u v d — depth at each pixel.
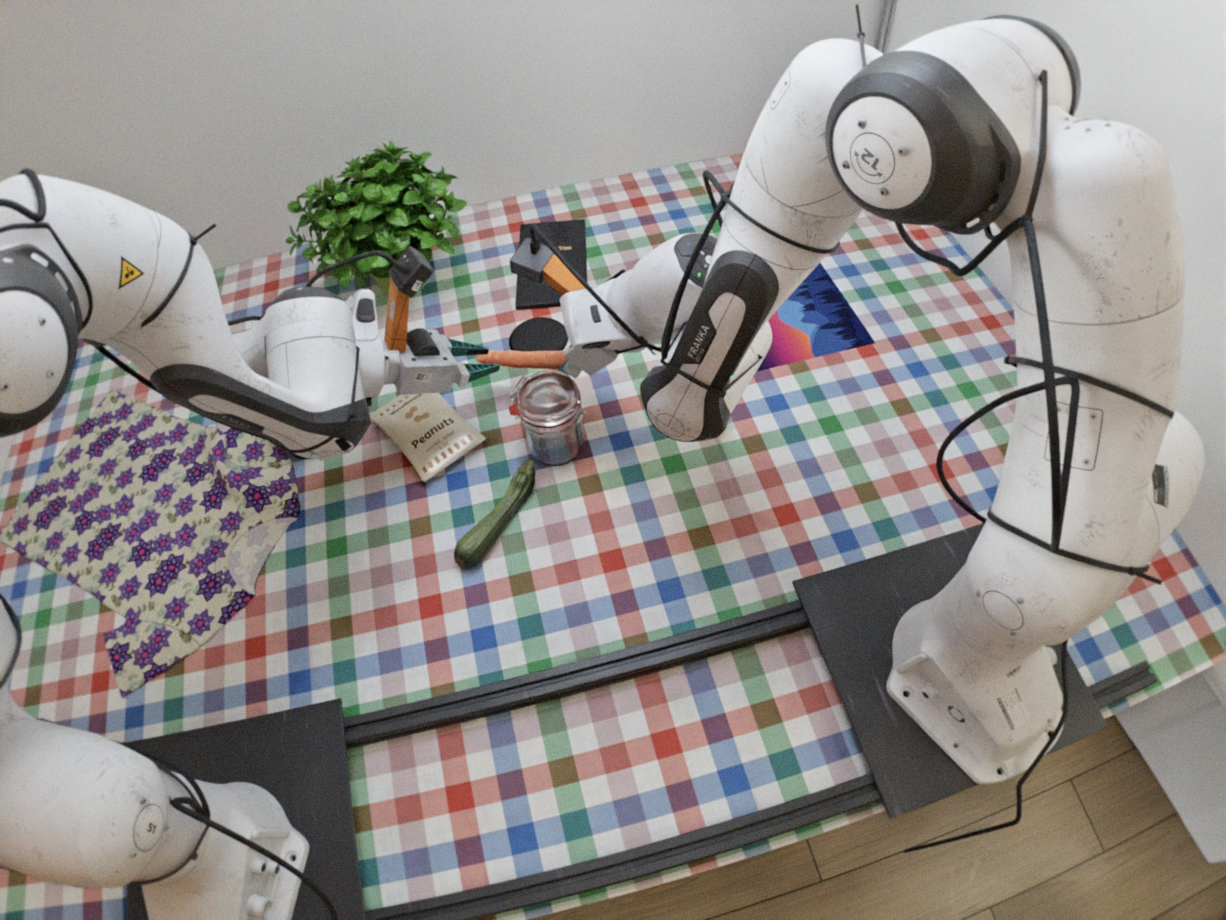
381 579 0.917
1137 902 1.264
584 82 1.222
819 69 0.455
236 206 1.222
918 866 1.365
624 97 1.267
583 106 1.262
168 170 1.120
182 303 0.490
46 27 0.856
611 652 0.818
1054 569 0.438
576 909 1.360
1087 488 0.429
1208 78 0.664
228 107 1.069
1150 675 0.754
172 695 0.830
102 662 0.856
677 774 0.763
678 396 0.699
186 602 0.901
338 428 0.679
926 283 1.190
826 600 0.834
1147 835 1.341
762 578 0.894
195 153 1.113
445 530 0.956
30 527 0.982
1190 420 0.832
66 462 1.053
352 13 1.012
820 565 0.900
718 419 0.711
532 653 0.852
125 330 0.465
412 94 1.154
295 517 0.975
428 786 0.765
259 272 1.300
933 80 0.348
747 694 0.811
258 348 0.699
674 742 0.784
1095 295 0.373
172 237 0.478
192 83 1.015
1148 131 0.774
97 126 1.010
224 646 0.868
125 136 1.043
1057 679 0.758
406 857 0.721
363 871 0.712
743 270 0.570
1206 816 1.268
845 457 0.992
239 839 0.500
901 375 1.074
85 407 1.128
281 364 0.675
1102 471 0.423
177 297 0.484
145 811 0.407
